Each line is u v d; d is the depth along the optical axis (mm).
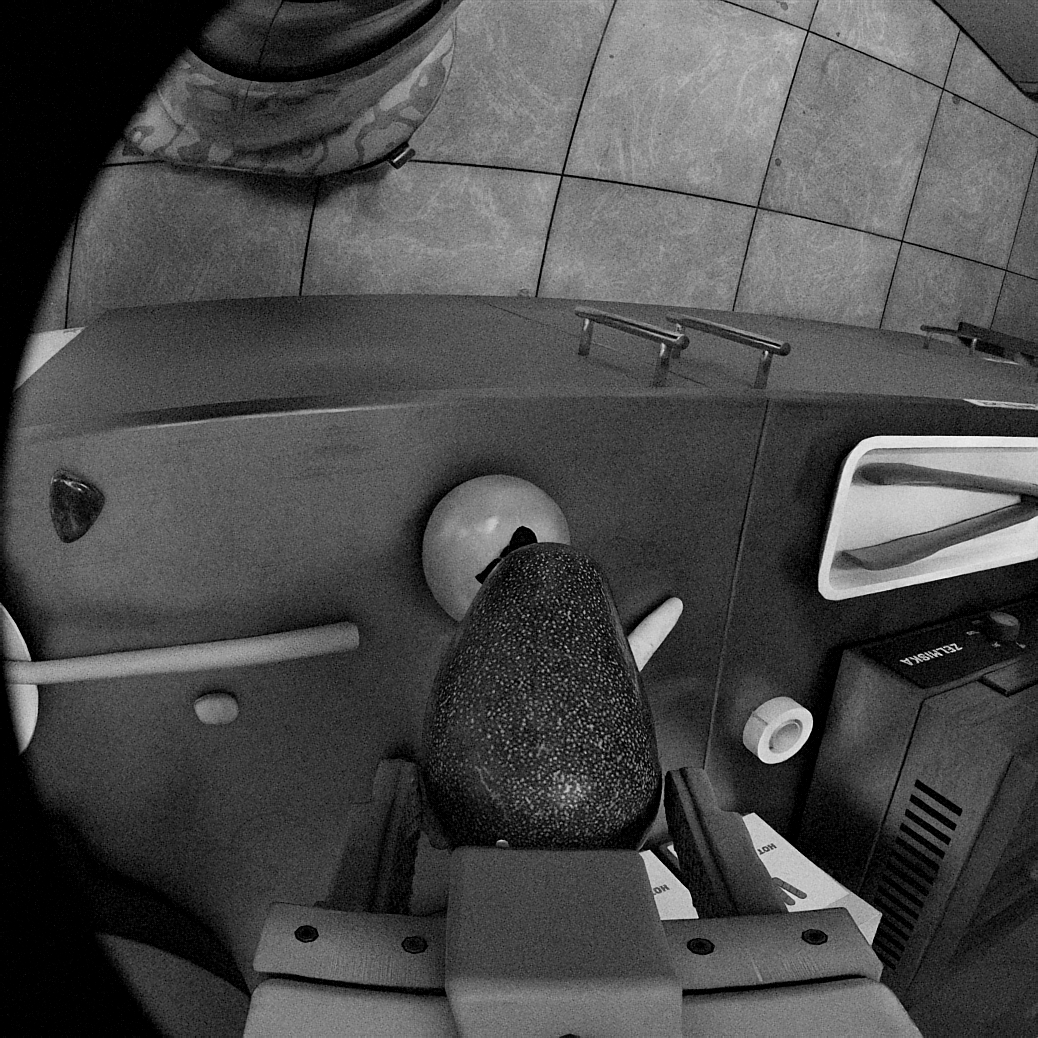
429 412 327
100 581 217
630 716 199
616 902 101
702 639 528
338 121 525
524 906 95
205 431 242
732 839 179
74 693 213
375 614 345
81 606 210
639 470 434
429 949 102
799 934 131
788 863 592
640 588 471
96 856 229
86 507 199
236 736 297
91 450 197
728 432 469
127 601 232
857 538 598
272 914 93
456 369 488
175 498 240
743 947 125
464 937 85
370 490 319
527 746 174
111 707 233
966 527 664
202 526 256
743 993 112
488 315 782
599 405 397
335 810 358
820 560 567
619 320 570
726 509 495
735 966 119
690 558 490
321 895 363
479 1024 77
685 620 509
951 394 825
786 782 672
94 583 214
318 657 326
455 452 347
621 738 192
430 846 419
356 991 86
